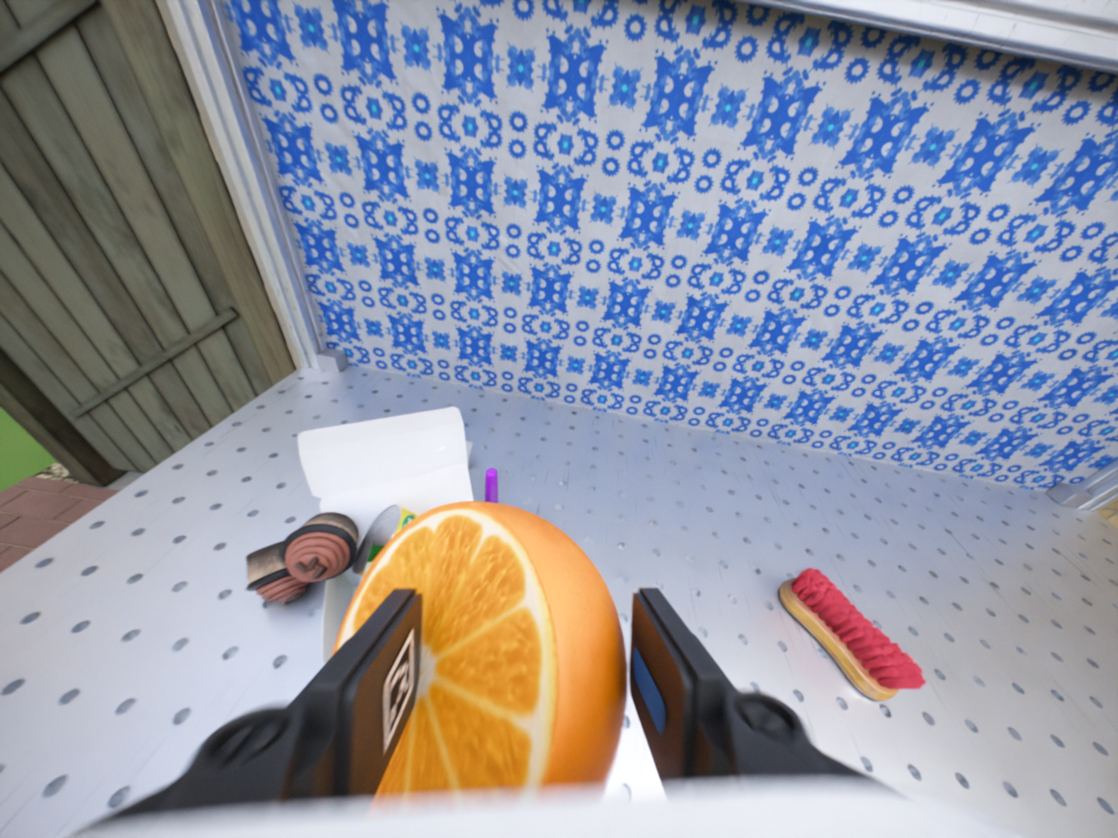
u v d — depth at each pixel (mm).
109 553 417
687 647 75
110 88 674
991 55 419
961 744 394
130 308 962
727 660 426
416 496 428
